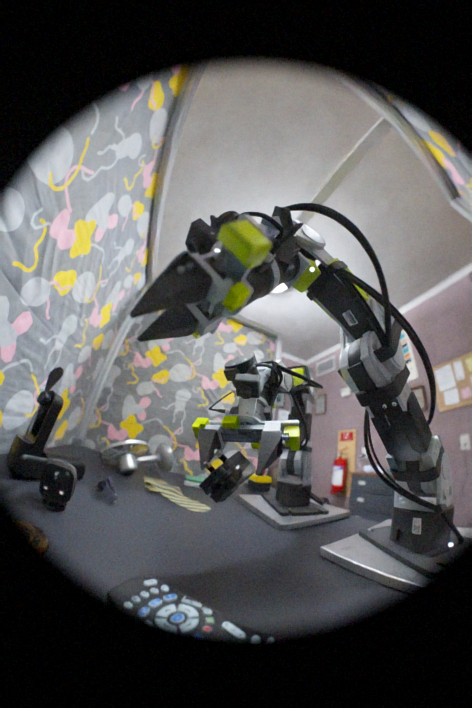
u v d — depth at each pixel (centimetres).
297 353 303.7
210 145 81.2
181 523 24.5
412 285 145.2
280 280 21.5
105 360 63.4
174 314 17.7
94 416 56.5
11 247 12.0
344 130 61.2
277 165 90.1
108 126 14.3
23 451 15.0
